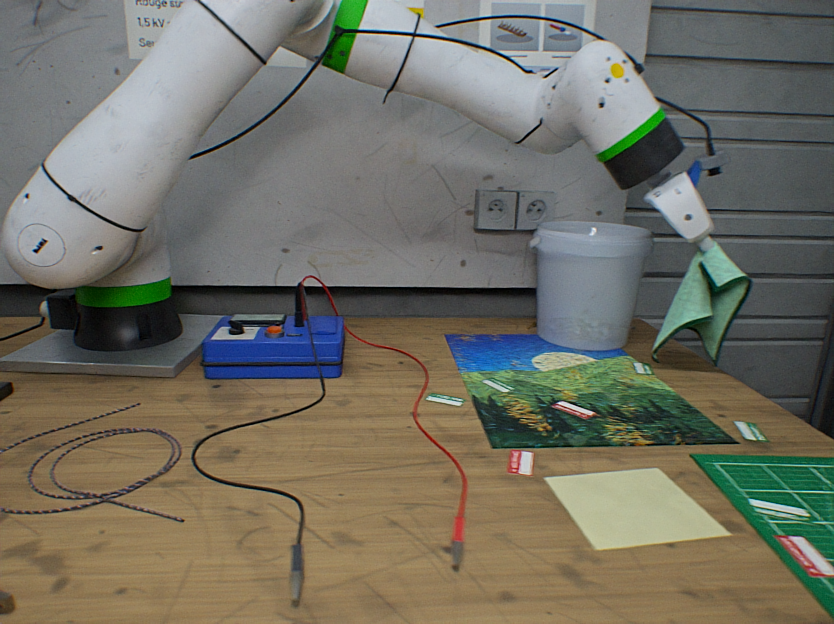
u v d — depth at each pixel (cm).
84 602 41.2
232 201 107.3
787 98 121.6
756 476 59.5
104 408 70.7
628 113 75.8
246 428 66.9
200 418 68.9
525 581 44.5
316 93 103.3
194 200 106.6
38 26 96.5
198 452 61.4
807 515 53.1
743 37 117.3
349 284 113.7
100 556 45.7
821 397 137.9
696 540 49.8
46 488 54.3
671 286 131.3
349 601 42.0
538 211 110.6
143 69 62.9
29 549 46.3
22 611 40.2
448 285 115.6
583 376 84.8
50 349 84.8
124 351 84.9
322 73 102.4
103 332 84.3
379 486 56.3
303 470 58.6
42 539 47.5
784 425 71.7
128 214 66.0
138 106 62.5
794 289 134.3
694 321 82.4
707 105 120.5
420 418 70.6
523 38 103.7
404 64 81.9
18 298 119.1
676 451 64.6
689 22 115.5
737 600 43.2
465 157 108.8
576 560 46.9
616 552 48.0
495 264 115.2
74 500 52.7
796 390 142.1
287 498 53.9
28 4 95.5
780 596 43.7
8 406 70.5
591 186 112.5
